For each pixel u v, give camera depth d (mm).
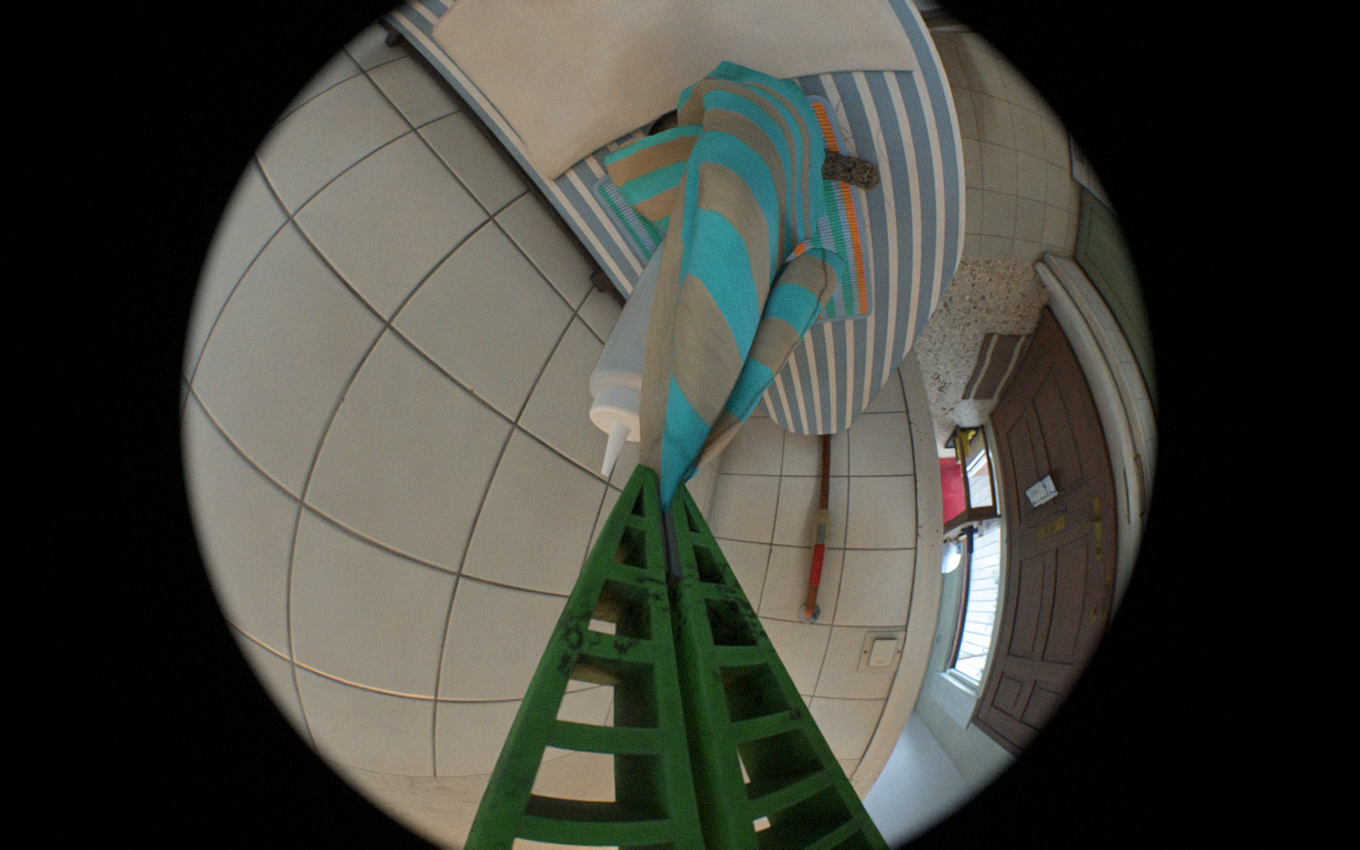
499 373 241
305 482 83
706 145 78
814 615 413
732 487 646
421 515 167
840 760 195
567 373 313
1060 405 459
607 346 168
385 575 127
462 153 165
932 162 94
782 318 93
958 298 803
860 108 89
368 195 100
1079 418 311
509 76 95
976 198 423
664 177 158
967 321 860
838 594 417
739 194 68
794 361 332
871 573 405
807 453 600
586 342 338
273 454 60
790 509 556
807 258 100
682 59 92
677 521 56
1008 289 597
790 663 381
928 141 82
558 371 302
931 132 74
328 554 88
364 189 94
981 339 882
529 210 253
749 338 75
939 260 157
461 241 193
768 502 587
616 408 151
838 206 162
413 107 91
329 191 63
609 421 165
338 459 111
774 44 67
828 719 273
